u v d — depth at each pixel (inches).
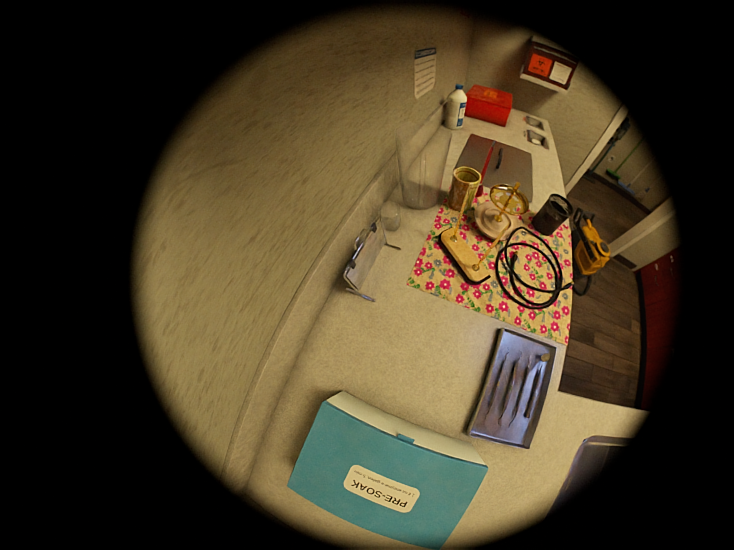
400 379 14.01
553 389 12.81
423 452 8.77
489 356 14.42
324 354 14.84
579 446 10.20
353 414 10.24
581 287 52.74
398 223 19.90
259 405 10.71
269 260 9.77
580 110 26.73
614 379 39.28
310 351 14.94
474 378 13.80
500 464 10.69
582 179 76.77
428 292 16.76
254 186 7.11
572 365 43.26
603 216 66.10
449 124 27.80
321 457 8.55
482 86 31.47
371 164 16.20
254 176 6.87
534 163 24.73
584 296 51.41
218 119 4.04
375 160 16.51
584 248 47.30
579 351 44.63
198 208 4.94
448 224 19.65
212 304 6.78
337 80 7.99
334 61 6.91
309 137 8.74
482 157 24.38
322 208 12.66
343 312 16.28
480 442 11.67
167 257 4.21
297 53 4.95
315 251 13.78
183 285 5.13
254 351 10.30
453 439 11.61
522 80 28.25
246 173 6.41
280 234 9.93
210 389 7.00
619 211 68.22
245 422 9.31
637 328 44.70
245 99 4.51
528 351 14.26
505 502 9.02
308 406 13.07
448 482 7.86
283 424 12.29
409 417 12.79
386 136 16.27
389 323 15.82
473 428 12.12
